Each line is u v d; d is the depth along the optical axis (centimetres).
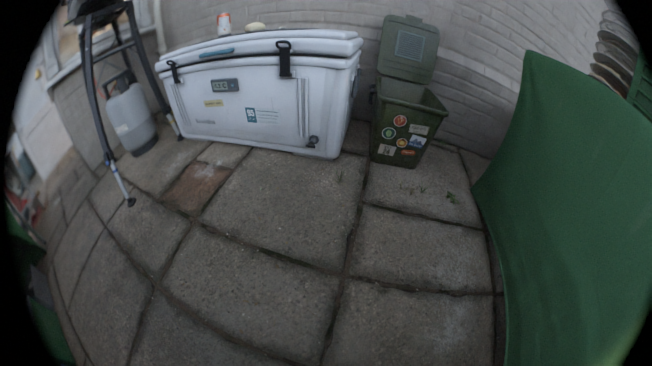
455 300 48.6
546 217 31.1
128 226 49.8
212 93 65.5
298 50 50.0
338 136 75.9
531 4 30.8
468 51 72.5
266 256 55.3
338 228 65.2
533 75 33.8
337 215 68.8
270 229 62.1
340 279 53.1
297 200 71.7
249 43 48.7
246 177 77.1
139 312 30.5
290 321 42.9
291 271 53.2
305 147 81.5
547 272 25.6
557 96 25.1
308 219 66.5
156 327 30.1
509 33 53.1
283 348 37.3
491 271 55.2
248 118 73.9
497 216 57.2
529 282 31.2
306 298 48.1
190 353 29.1
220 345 33.9
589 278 11.3
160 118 115.7
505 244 48.3
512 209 48.6
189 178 73.3
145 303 33.7
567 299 15.5
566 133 24.0
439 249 61.9
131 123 64.3
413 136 75.2
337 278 53.2
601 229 11.3
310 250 58.7
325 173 83.0
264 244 58.1
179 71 56.1
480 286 51.3
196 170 77.2
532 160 40.1
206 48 49.9
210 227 59.1
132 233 48.5
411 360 36.3
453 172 93.8
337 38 47.5
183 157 82.7
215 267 49.6
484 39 63.4
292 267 54.1
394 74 85.0
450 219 71.7
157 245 49.1
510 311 34.0
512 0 36.7
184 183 70.9
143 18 55.6
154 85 62.8
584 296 10.8
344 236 63.3
